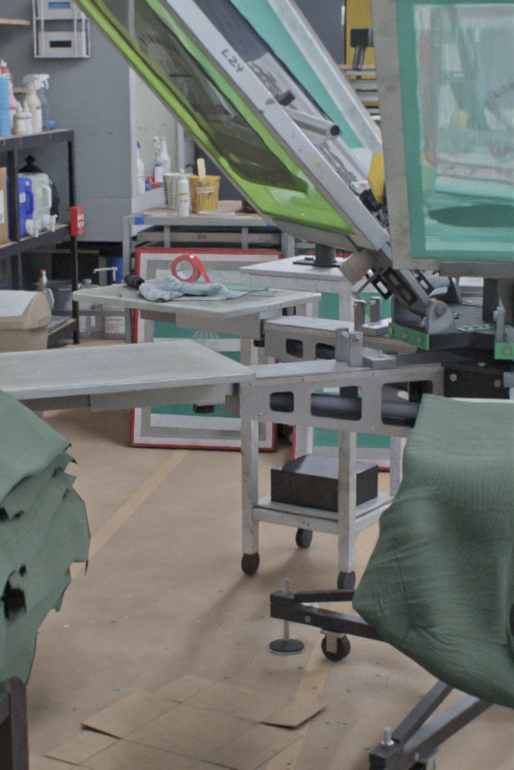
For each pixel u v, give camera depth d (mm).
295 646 4090
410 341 3433
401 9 2409
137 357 3272
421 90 2568
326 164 2990
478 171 2739
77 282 8631
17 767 2607
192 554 4922
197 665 4007
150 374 3094
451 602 2312
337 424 3359
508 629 2308
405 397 3830
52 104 8554
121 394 3187
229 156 3371
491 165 2720
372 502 4686
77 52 8389
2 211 7490
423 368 3408
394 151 2711
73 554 2185
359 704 3756
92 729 3622
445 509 2304
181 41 2955
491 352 3539
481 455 2427
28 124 7862
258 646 4136
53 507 2160
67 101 8536
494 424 2637
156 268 6313
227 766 3419
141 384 3032
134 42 3225
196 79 3086
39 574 2105
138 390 3036
